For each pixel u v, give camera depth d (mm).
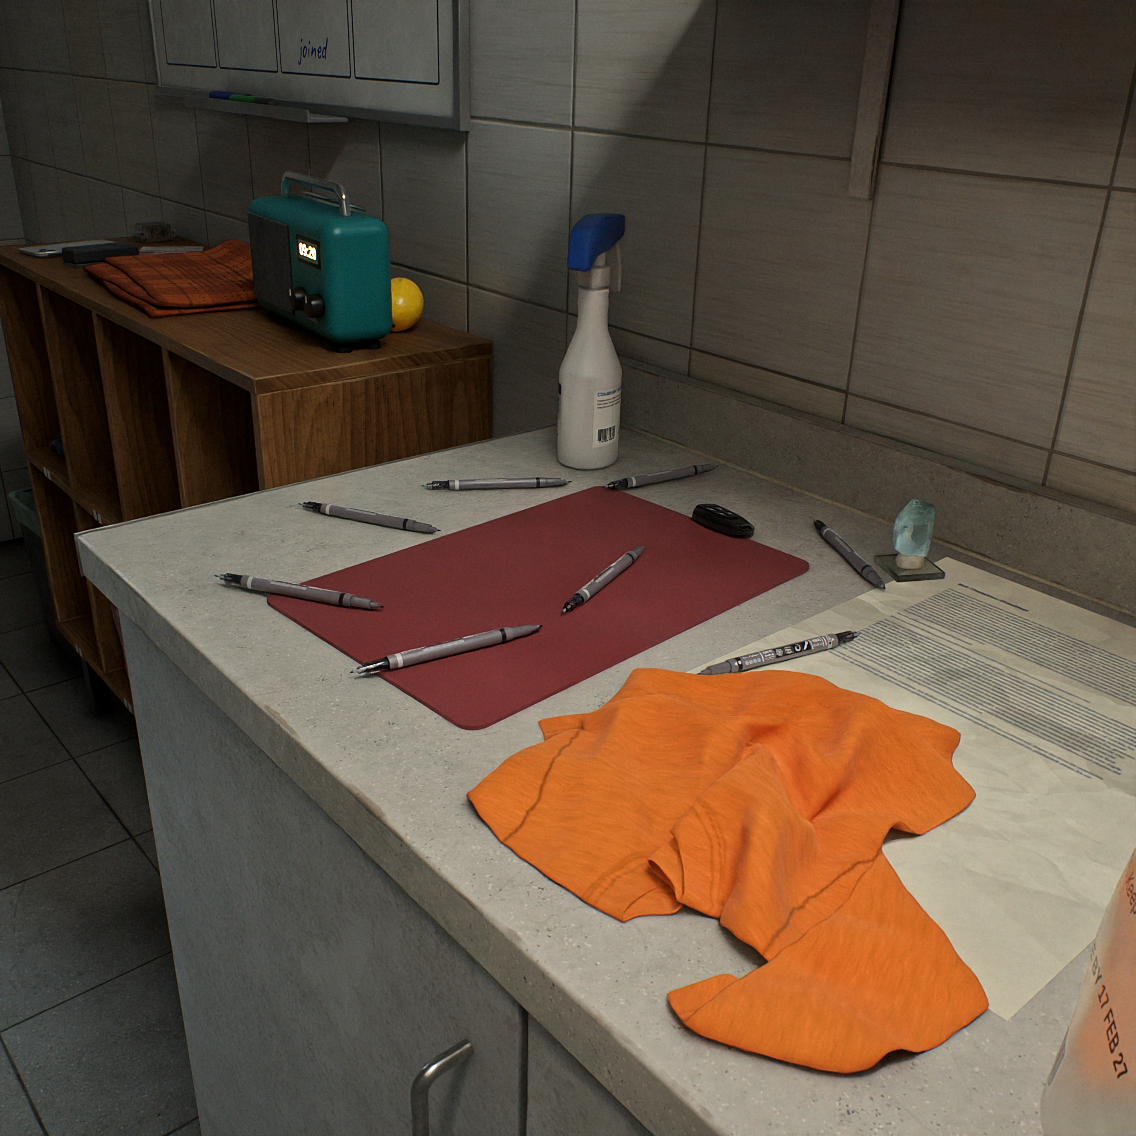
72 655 2476
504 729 680
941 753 652
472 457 1129
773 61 995
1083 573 873
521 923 529
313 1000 823
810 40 961
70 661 2495
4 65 2614
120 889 1834
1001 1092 451
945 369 942
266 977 898
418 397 1371
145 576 857
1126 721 710
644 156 1142
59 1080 1496
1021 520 902
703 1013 467
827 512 1023
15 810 2011
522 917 533
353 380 1302
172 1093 1483
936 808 613
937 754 624
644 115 1128
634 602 835
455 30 1294
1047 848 592
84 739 2221
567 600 835
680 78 1080
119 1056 1534
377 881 675
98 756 2170
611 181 1187
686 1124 447
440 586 850
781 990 480
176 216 2079
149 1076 1506
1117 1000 393
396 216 1517
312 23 1532
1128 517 840
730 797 566
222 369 1278
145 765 1018
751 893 519
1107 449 854
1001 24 834
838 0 931
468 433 1441
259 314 1510
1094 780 650
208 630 782
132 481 1689
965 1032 478
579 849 570
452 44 1312
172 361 1410
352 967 745
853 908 529
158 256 1747
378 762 645
